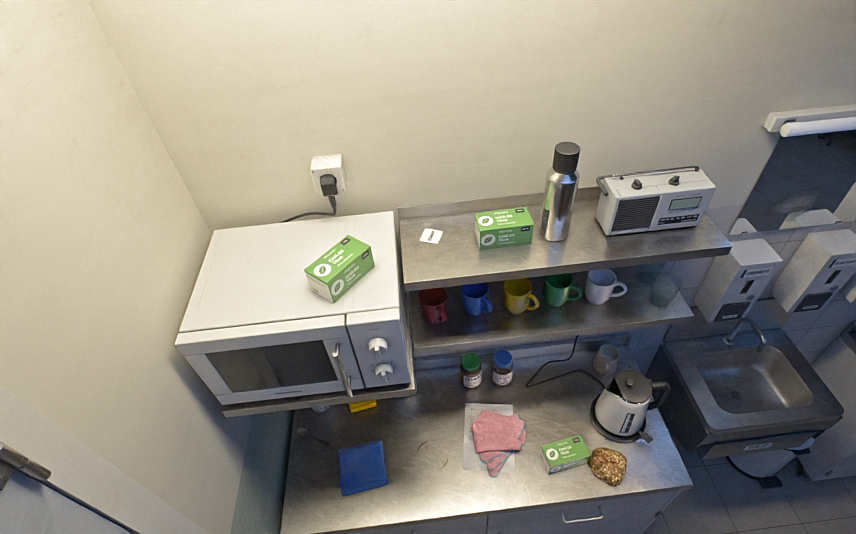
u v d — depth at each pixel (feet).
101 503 2.390
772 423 5.192
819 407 5.285
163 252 3.269
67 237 2.387
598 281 4.550
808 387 5.460
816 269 4.782
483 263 3.716
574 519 5.342
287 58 3.094
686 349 5.909
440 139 3.638
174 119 3.310
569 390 5.532
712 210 4.480
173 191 3.499
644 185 3.636
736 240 4.820
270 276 3.468
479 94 3.408
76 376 2.343
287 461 5.392
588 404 5.395
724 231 4.705
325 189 3.557
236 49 3.022
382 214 3.905
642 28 3.190
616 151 3.884
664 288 4.583
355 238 3.389
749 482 7.475
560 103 3.524
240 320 3.189
